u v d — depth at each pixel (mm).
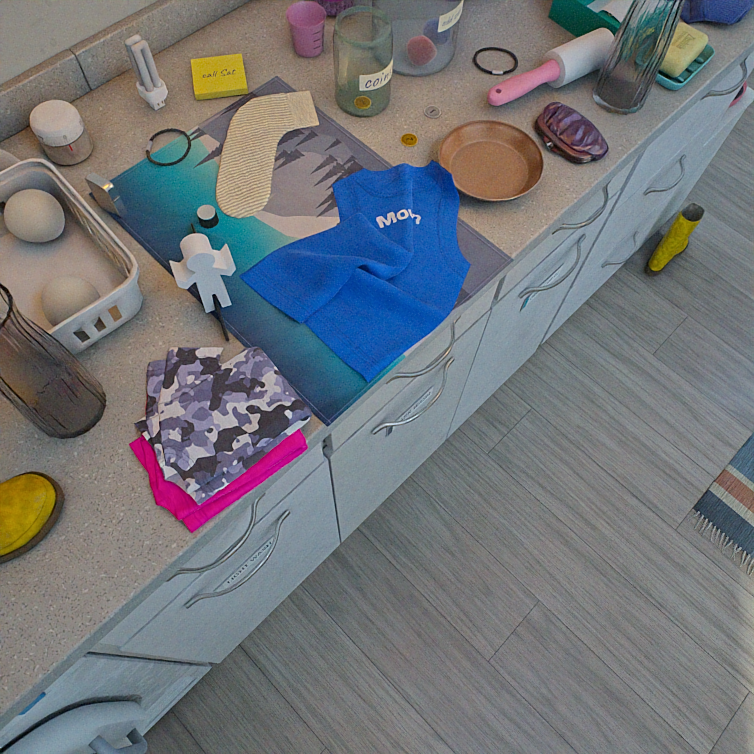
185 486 667
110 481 681
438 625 1492
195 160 874
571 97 954
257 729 1388
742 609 1532
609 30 960
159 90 882
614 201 1160
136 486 679
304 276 787
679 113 972
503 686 1442
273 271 798
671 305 1897
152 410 706
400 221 826
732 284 1937
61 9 837
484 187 867
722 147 2180
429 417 1239
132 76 941
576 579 1548
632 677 1459
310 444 724
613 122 935
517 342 1400
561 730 1408
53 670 606
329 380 739
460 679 1445
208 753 1366
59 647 610
